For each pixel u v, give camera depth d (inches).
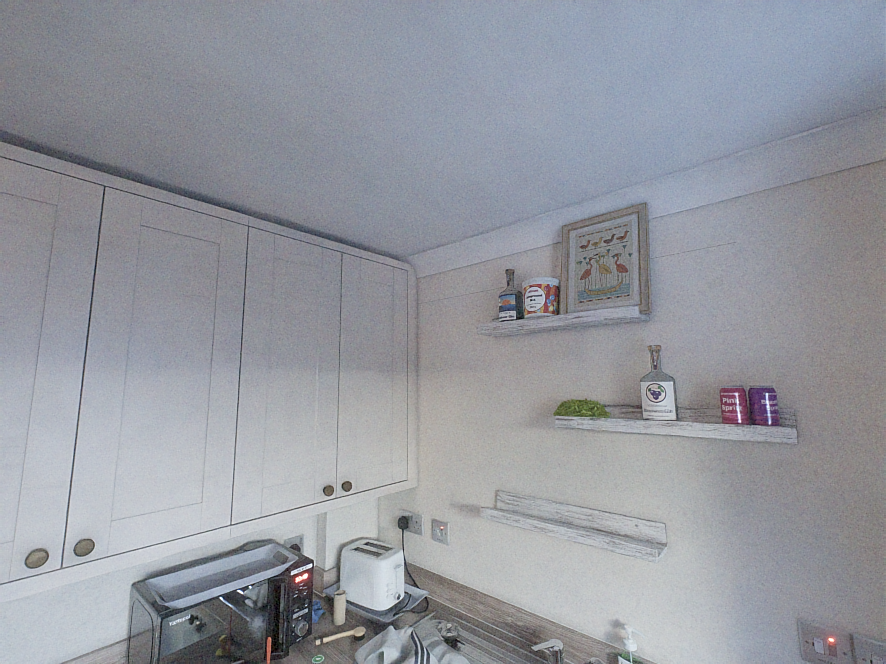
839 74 29.96
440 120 34.72
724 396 38.75
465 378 64.25
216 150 38.80
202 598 44.17
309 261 57.31
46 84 30.12
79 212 38.87
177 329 44.24
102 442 38.46
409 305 71.67
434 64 28.62
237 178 44.08
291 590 51.81
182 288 45.01
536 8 24.42
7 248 35.12
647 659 43.71
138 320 41.67
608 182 45.83
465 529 61.41
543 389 55.13
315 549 67.86
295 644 52.39
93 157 39.76
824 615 35.33
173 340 43.85
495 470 58.92
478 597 57.82
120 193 41.47
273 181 44.81
